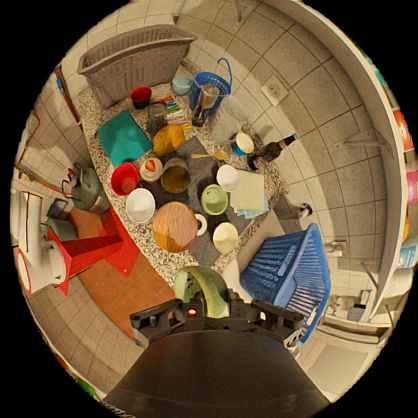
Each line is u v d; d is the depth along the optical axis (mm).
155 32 215
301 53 144
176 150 403
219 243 427
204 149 444
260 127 466
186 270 156
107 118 301
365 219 262
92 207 664
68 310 333
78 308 472
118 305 890
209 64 382
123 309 906
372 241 245
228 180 456
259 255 517
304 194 487
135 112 350
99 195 696
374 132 109
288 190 544
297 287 645
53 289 274
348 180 282
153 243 354
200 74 339
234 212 467
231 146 498
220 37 242
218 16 145
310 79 195
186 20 188
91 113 263
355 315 336
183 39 197
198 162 427
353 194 283
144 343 54
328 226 450
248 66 301
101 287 841
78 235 787
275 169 527
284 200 603
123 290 947
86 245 420
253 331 62
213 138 469
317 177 393
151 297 1057
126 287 967
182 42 213
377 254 221
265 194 520
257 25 135
